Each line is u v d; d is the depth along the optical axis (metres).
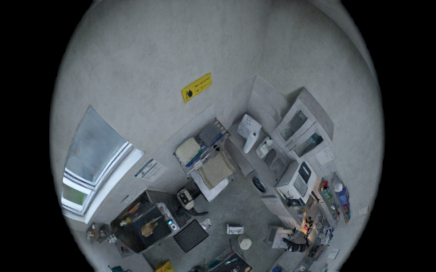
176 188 2.120
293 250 0.841
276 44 0.899
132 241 1.068
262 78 1.376
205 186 1.617
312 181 1.140
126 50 0.309
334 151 0.791
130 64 0.375
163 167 1.235
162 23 0.352
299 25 0.527
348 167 0.571
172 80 0.655
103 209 0.642
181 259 1.628
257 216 2.108
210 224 2.072
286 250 0.985
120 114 0.487
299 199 1.070
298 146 1.076
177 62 0.590
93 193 0.527
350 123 0.467
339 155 0.717
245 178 2.504
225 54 0.814
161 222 1.581
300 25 0.518
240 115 2.041
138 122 0.638
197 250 1.778
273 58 1.051
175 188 2.074
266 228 1.954
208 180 1.652
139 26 0.277
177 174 1.689
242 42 0.826
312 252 0.809
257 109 1.831
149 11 0.254
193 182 2.481
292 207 1.379
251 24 0.710
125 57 0.328
